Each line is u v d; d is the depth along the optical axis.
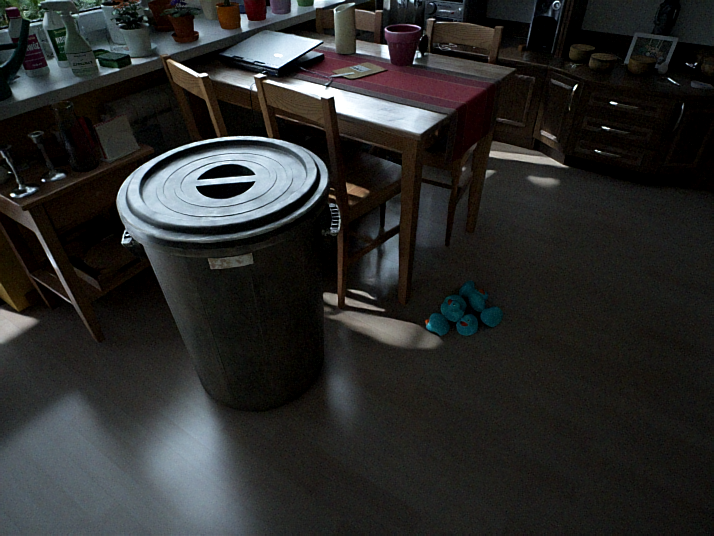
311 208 1.148
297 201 1.140
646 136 2.472
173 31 2.082
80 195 1.553
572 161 2.808
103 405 1.603
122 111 1.894
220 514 1.325
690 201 2.520
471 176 2.306
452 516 1.311
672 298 1.958
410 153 1.531
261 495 1.363
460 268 2.125
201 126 2.115
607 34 2.858
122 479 1.405
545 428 1.513
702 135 2.409
